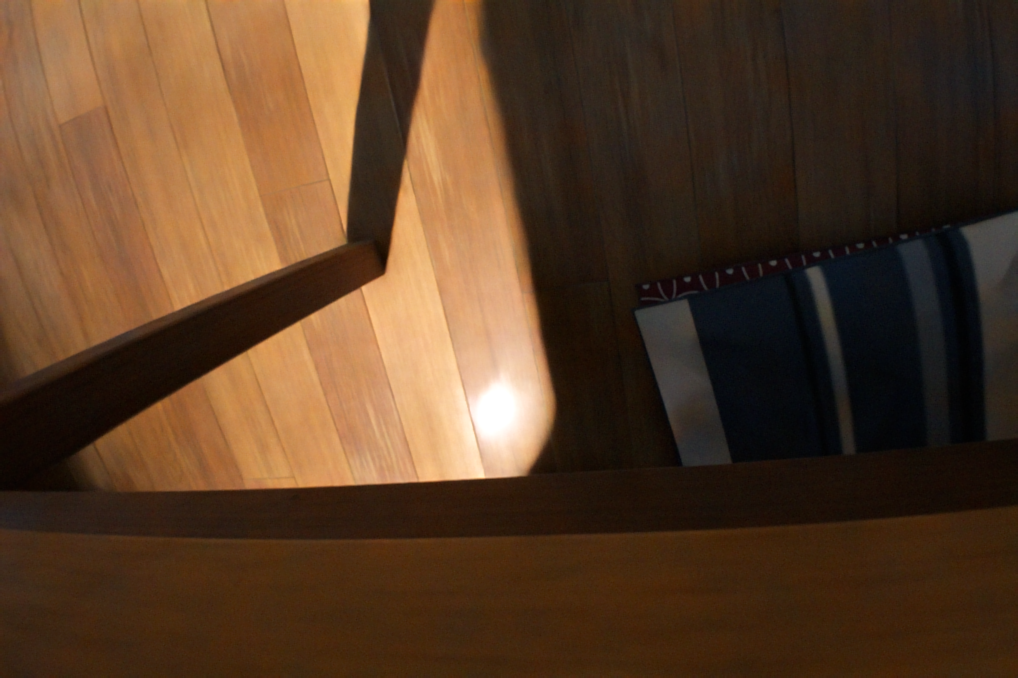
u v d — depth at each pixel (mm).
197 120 769
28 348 1016
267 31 703
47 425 326
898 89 590
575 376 803
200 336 463
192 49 731
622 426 818
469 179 728
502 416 852
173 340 435
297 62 712
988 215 537
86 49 759
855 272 572
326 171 762
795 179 652
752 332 610
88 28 746
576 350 787
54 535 73
